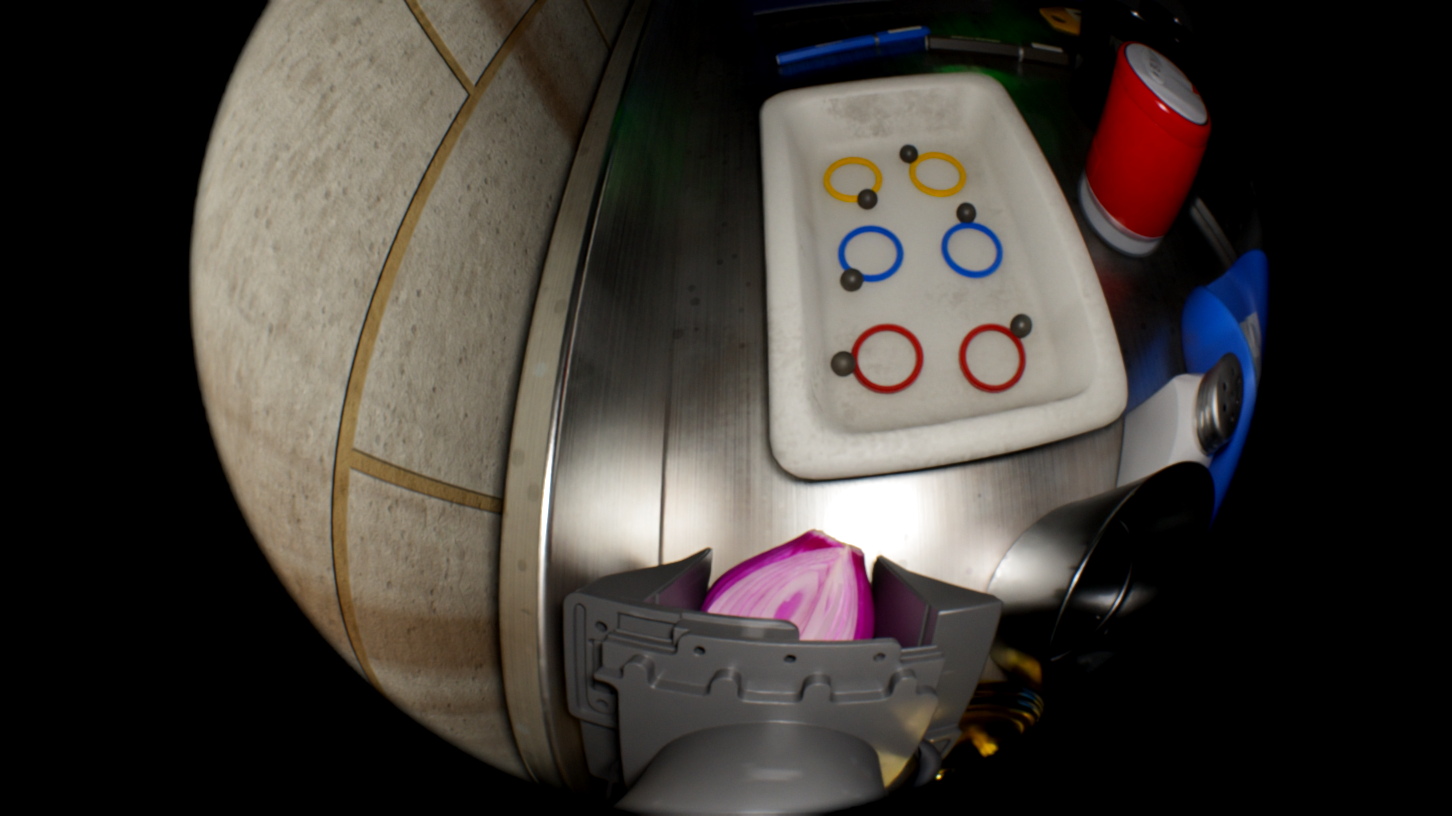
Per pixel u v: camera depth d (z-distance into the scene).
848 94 0.281
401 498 0.148
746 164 0.331
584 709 0.085
